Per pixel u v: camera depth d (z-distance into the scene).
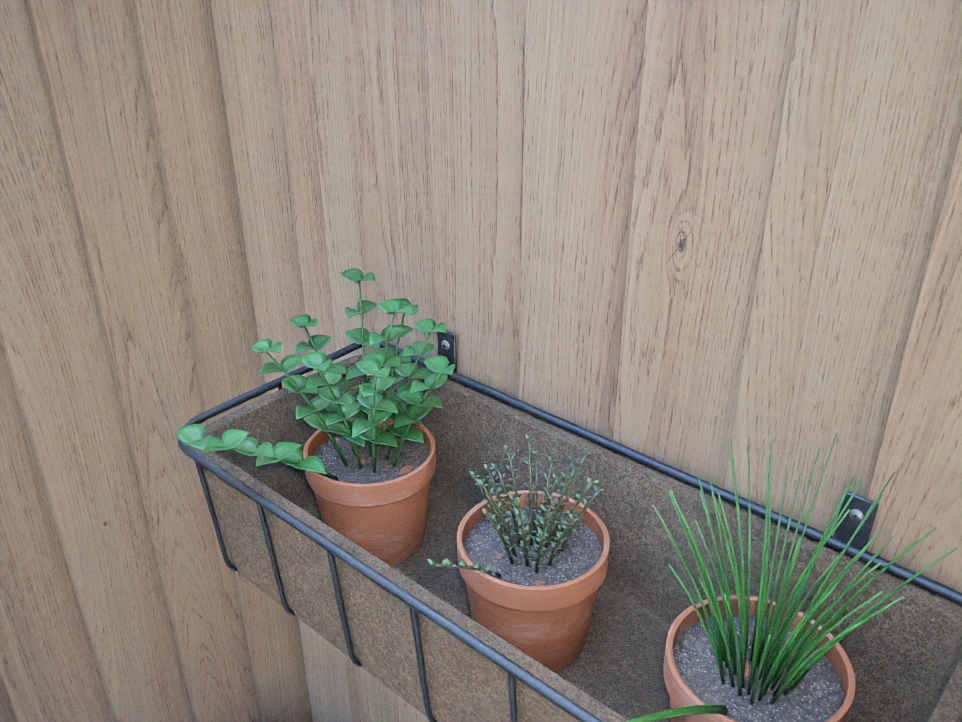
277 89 0.910
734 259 0.629
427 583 0.798
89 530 1.010
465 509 0.887
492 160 0.746
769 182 0.593
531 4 0.655
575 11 0.637
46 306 0.892
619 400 0.739
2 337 0.864
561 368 0.777
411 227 0.846
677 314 0.674
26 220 0.850
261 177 0.979
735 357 0.660
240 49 0.918
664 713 0.468
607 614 0.763
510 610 0.661
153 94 0.900
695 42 0.584
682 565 0.725
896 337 0.573
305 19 0.834
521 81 0.699
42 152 0.845
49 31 0.808
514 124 0.719
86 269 0.917
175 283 1.002
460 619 0.585
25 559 0.965
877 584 0.614
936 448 0.575
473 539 0.714
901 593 0.605
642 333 0.700
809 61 0.537
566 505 0.737
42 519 0.969
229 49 0.927
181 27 0.906
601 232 0.698
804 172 0.565
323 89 0.857
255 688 1.326
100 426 0.984
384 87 0.797
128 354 0.975
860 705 0.651
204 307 1.031
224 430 0.801
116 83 0.876
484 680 0.587
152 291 0.979
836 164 0.552
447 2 0.709
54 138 0.851
